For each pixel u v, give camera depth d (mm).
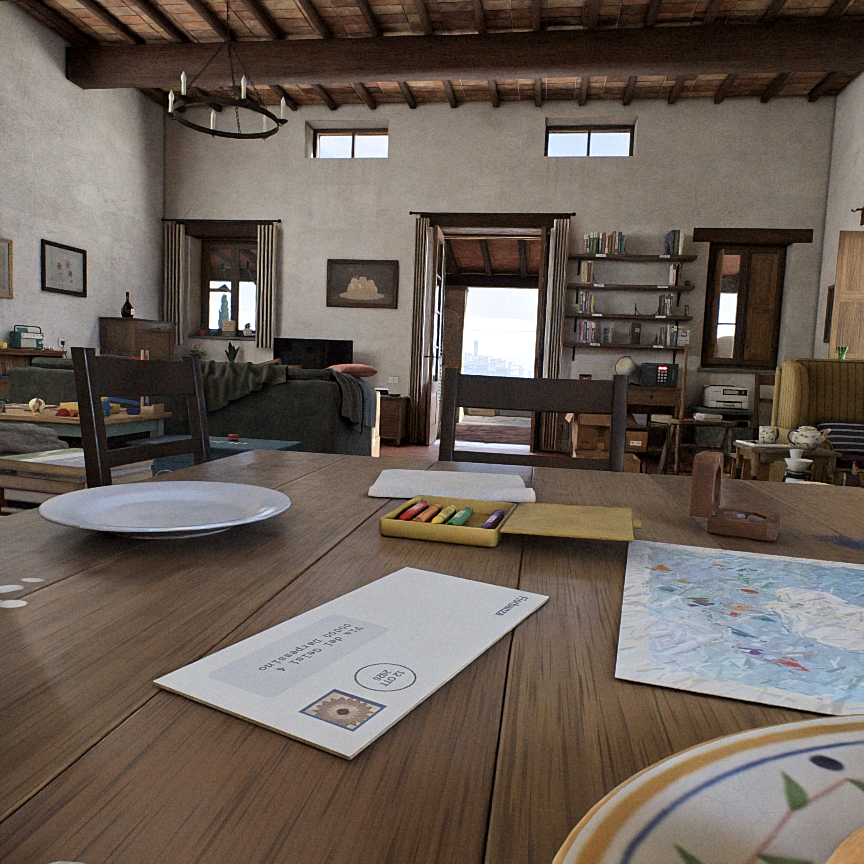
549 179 7650
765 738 236
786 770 223
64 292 6723
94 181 7110
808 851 196
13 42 5963
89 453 1196
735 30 5649
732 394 7129
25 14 6078
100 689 303
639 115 7447
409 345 8056
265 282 8135
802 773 223
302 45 6230
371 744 269
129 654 340
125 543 540
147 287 8150
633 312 7626
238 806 228
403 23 6018
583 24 5905
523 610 420
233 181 8229
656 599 454
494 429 10464
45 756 252
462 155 7779
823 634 404
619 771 257
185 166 8309
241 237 8345
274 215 8184
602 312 7679
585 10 5675
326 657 341
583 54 5851
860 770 228
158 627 375
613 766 260
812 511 795
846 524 729
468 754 264
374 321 8098
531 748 270
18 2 5934
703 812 200
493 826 223
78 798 229
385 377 8133
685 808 200
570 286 7494
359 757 259
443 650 355
